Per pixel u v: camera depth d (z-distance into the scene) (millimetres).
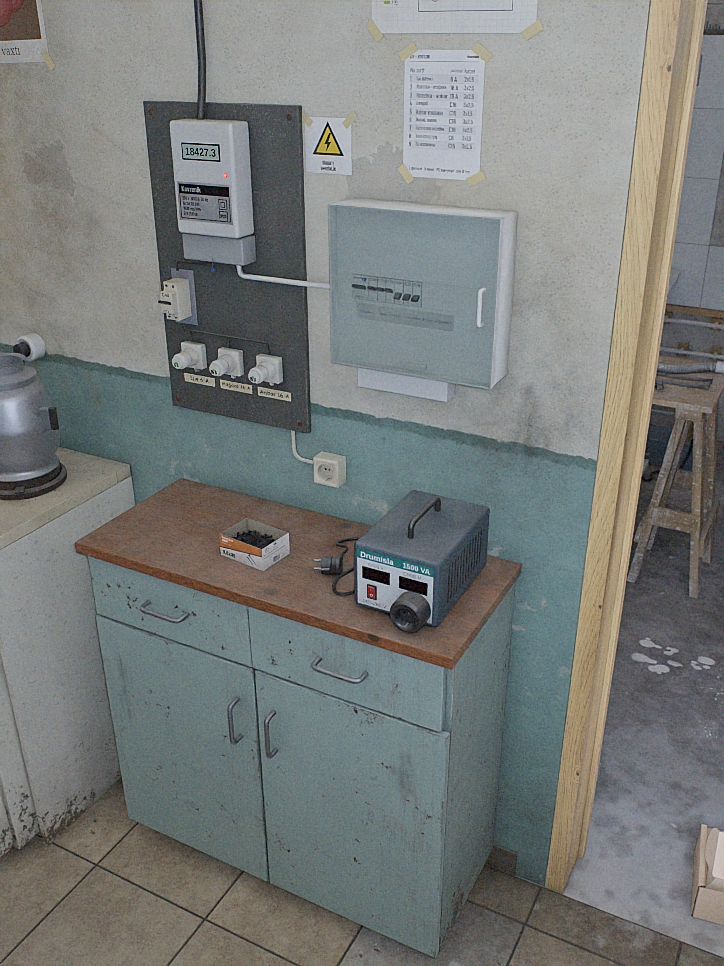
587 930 2077
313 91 1666
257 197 1794
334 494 2014
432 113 1578
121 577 1921
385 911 1947
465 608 1701
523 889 2181
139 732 2114
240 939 2057
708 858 1943
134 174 1929
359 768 1806
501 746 2062
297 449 2014
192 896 2163
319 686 1767
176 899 2155
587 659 1872
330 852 1955
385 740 1740
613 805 2422
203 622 1854
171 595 1868
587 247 1545
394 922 1947
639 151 1446
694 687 2866
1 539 1954
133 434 2238
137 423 2217
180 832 2199
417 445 1862
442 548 1617
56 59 1907
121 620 1979
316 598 1732
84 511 2168
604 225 1517
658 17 1359
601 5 1389
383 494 1951
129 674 2043
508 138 1535
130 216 1978
